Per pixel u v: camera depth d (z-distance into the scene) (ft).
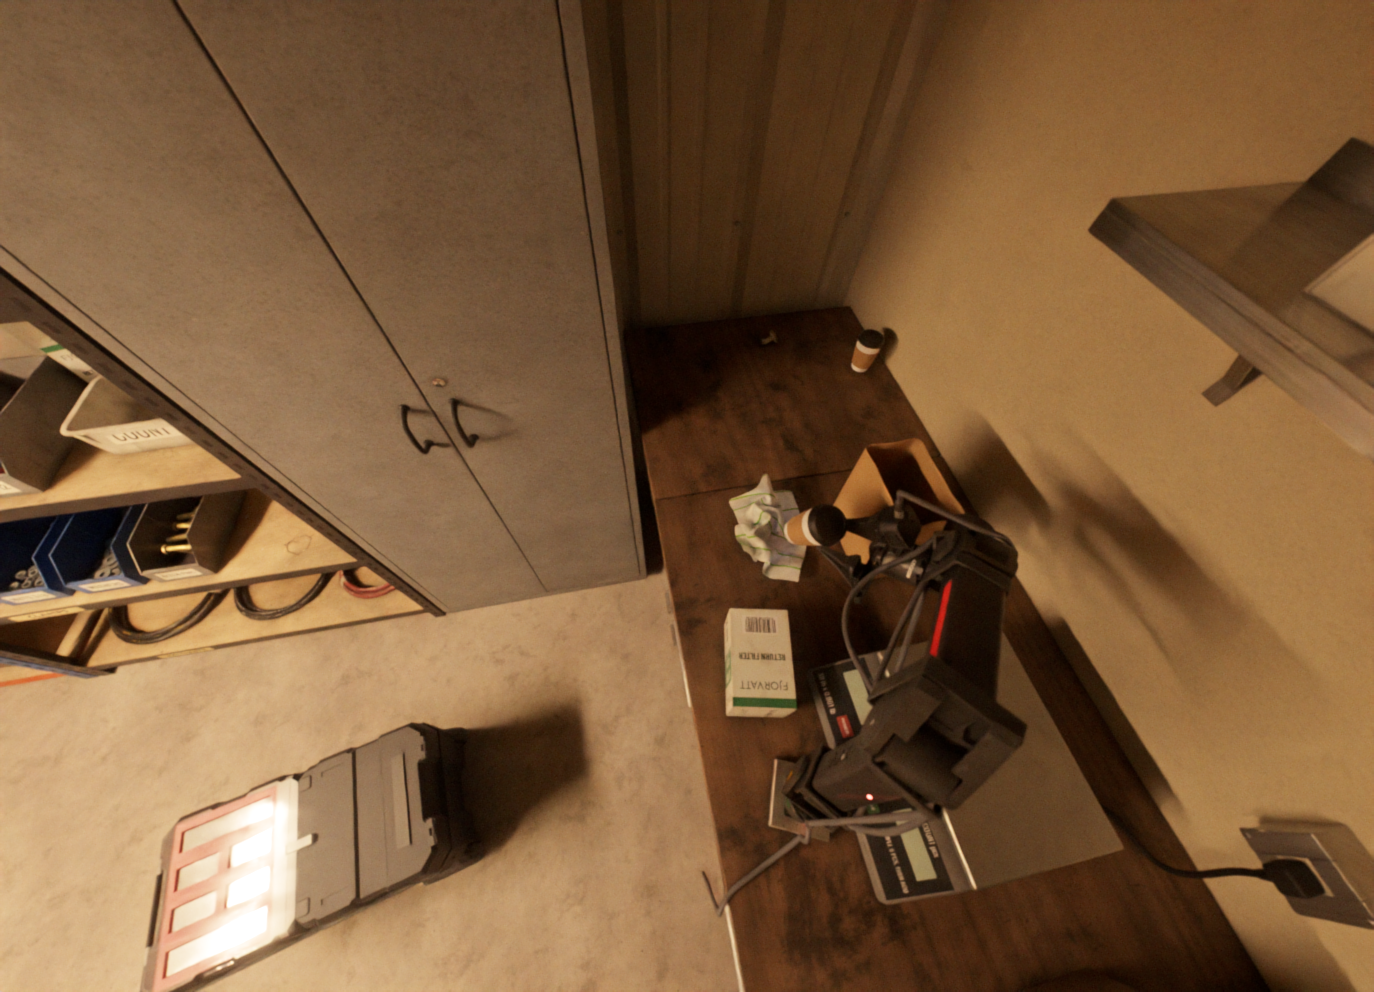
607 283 2.515
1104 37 2.175
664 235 3.902
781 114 3.325
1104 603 2.572
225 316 2.271
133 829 4.605
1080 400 2.538
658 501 3.395
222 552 4.354
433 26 1.599
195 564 4.108
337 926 4.253
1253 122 1.740
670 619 5.865
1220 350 1.929
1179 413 2.101
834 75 3.194
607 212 3.687
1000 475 3.153
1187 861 2.315
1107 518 2.488
